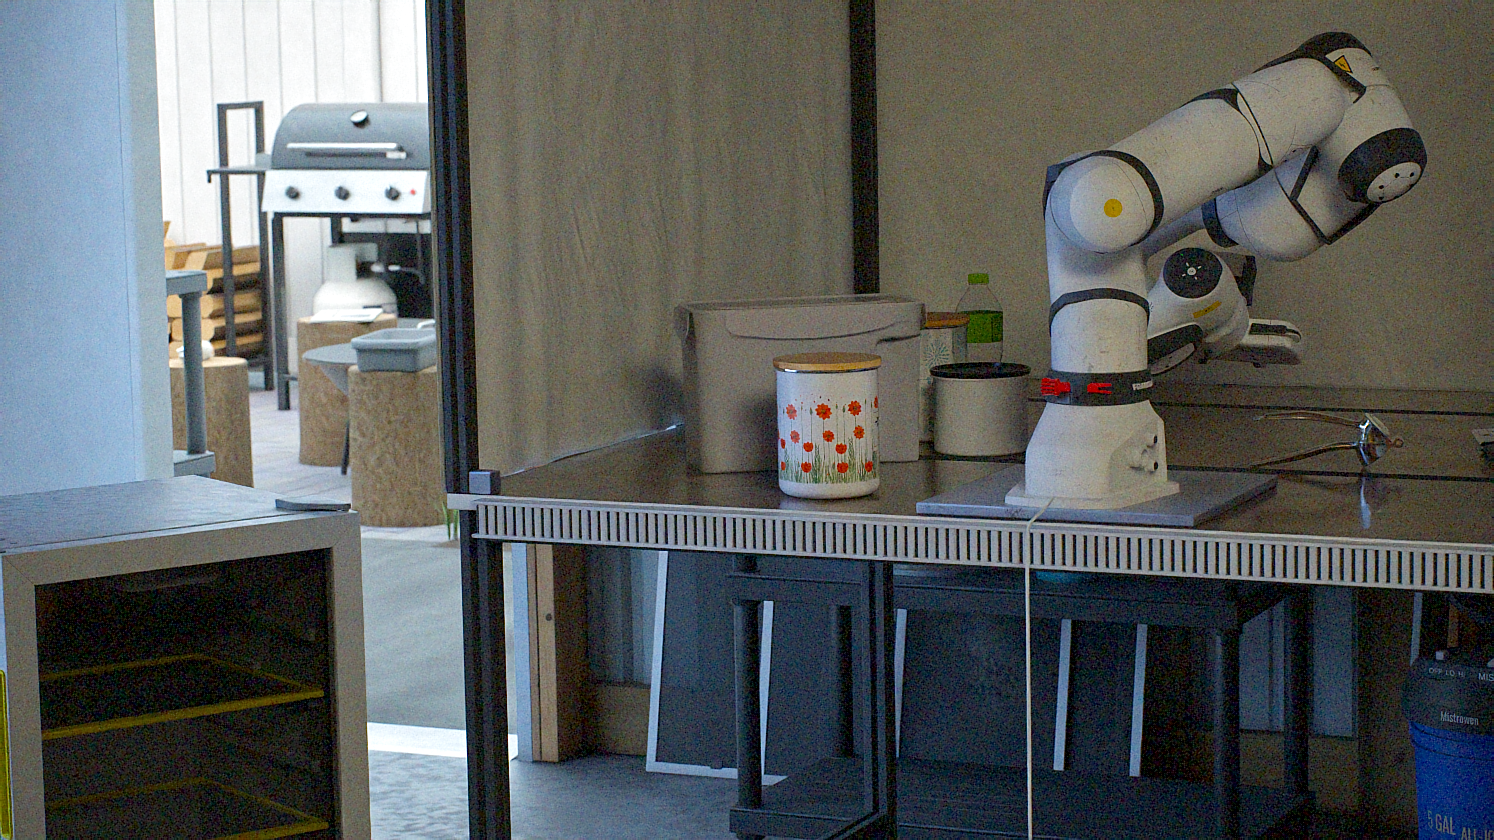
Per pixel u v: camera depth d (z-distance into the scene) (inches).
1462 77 192.43
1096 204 150.55
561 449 174.91
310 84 513.66
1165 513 149.43
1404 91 193.98
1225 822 219.55
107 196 272.42
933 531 152.00
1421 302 194.99
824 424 158.06
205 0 519.70
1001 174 204.62
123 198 276.99
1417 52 193.41
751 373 167.79
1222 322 165.43
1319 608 243.51
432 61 161.70
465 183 161.98
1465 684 206.52
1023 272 204.72
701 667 259.58
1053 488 152.47
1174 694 248.07
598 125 177.13
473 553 164.14
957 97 205.28
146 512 170.62
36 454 265.12
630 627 266.92
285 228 518.62
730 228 191.68
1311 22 195.78
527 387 171.31
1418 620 212.87
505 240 168.20
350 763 170.31
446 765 264.37
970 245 206.08
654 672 261.02
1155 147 152.80
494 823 165.08
